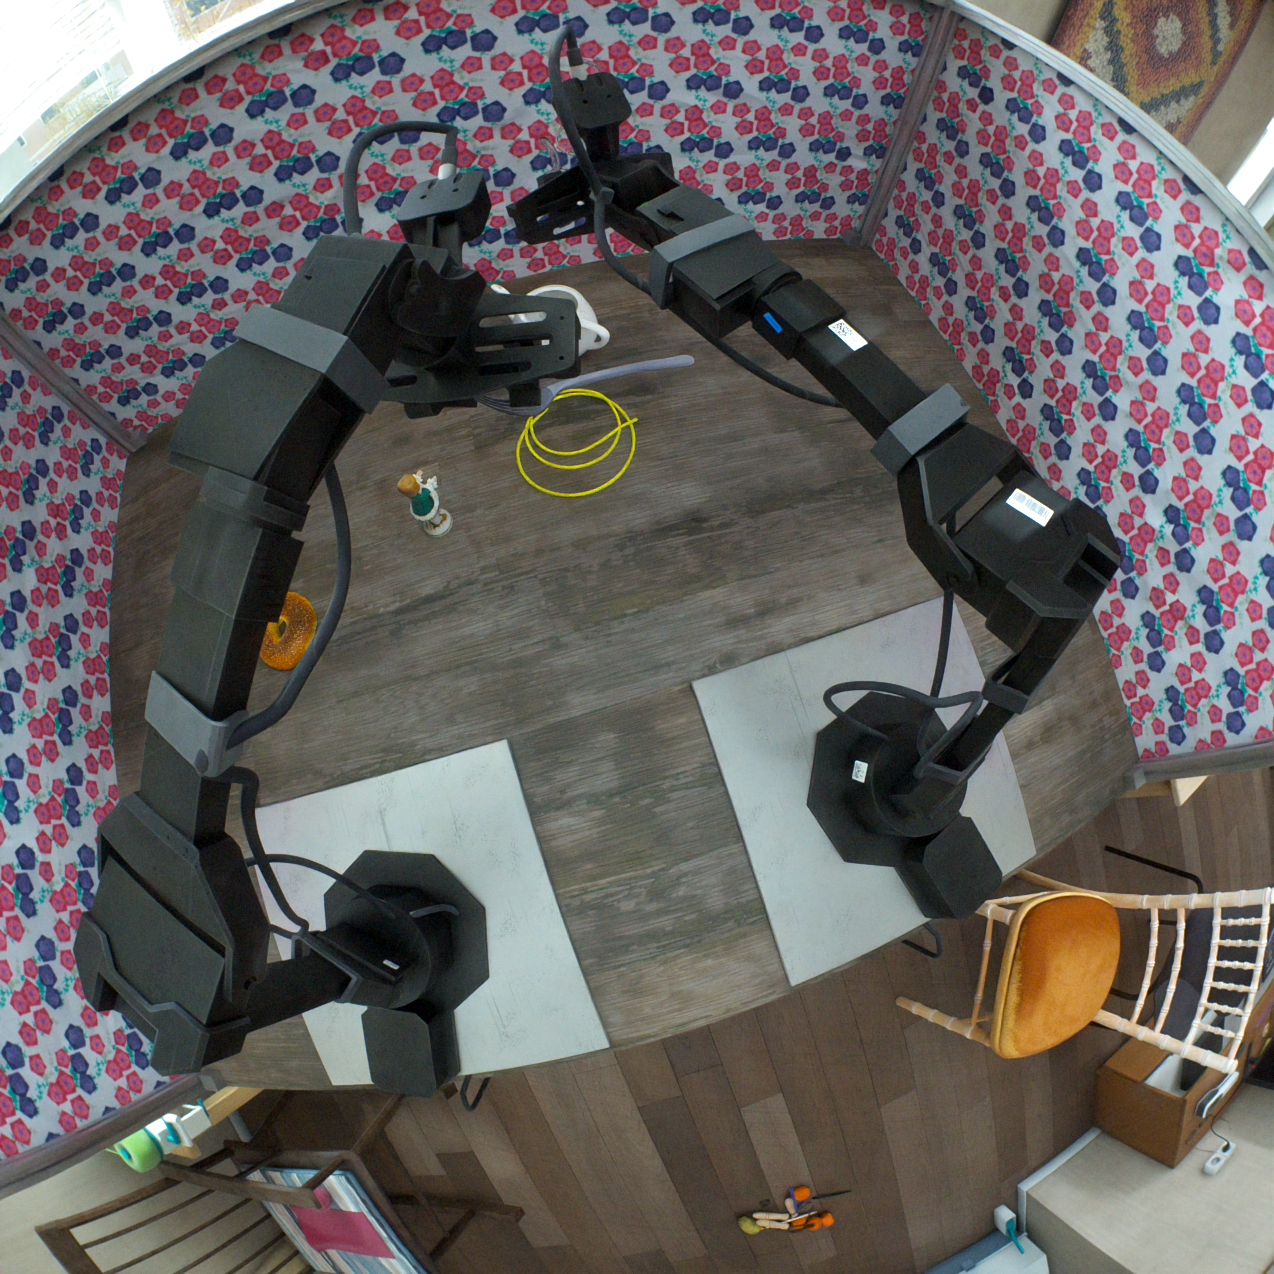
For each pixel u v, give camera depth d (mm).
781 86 525
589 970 549
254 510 159
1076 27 364
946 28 364
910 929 555
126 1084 320
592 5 361
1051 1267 598
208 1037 141
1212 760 451
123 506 688
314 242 582
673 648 647
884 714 613
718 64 481
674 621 655
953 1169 1042
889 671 636
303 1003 282
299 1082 480
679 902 573
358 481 697
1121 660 636
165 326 562
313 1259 568
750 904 573
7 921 270
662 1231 1011
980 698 311
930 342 802
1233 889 1259
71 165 222
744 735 613
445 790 588
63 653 511
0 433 375
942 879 520
